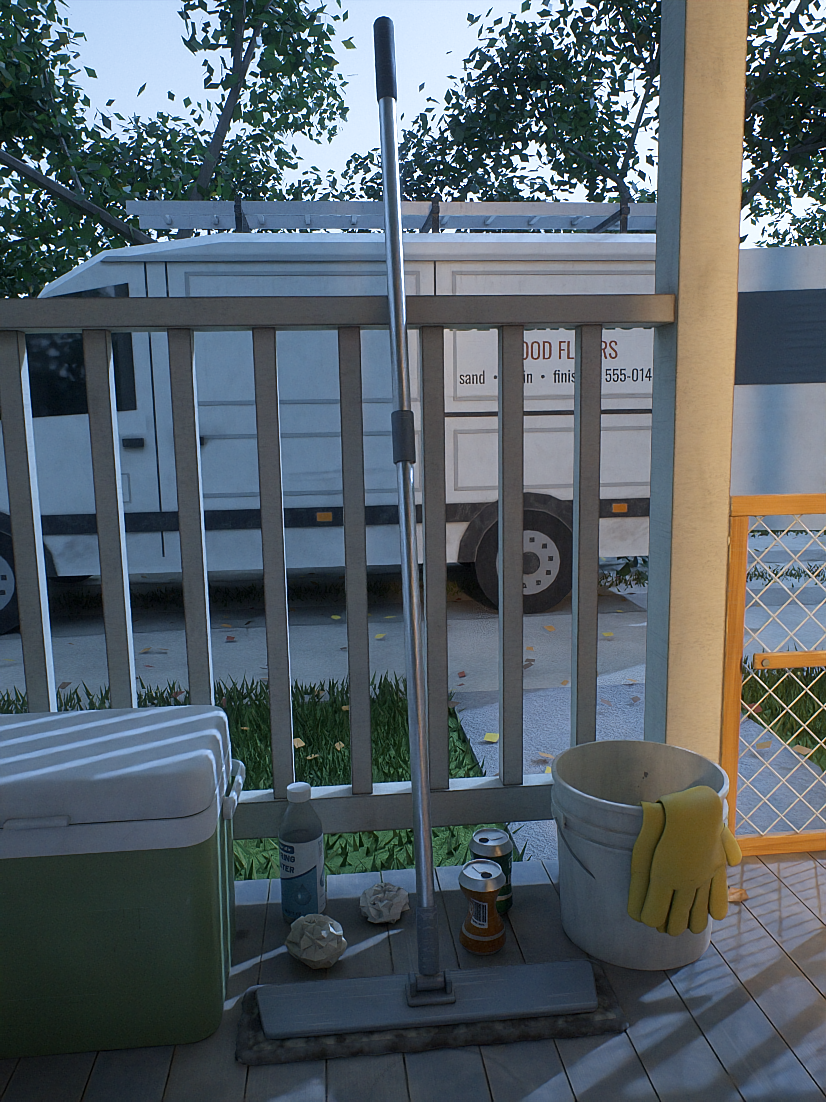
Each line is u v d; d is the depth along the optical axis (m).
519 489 1.277
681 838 1.057
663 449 1.300
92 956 0.971
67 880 0.953
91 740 1.056
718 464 1.271
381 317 1.201
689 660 1.314
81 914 0.961
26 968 0.966
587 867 1.133
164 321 1.173
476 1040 0.993
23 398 1.191
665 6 1.234
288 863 1.214
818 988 1.079
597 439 1.277
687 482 1.271
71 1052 0.990
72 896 0.956
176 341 1.197
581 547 1.300
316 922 1.159
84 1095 0.929
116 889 0.960
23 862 0.944
